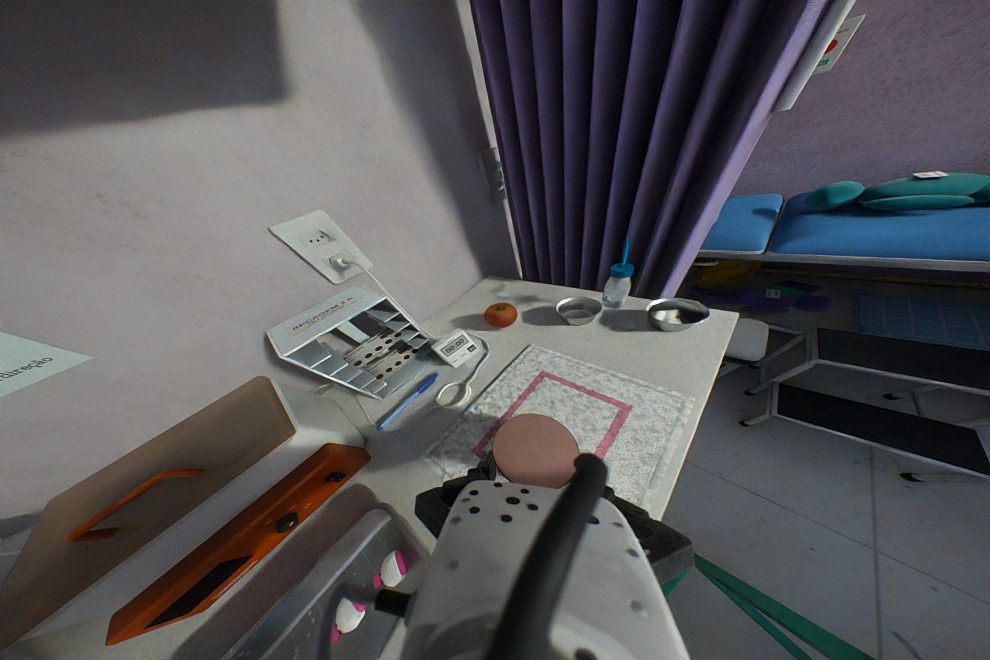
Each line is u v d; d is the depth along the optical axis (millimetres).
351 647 201
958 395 802
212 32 223
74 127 199
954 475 602
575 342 404
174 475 208
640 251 510
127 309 259
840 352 694
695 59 265
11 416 237
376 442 350
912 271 950
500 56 328
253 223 299
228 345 335
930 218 616
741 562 648
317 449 277
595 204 422
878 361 651
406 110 363
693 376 309
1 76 173
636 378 326
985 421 600
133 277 253
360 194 368
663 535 126
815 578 601
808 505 697
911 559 588
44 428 255
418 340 419
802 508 695
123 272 247
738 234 778
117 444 299
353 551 250
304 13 256
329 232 352
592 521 117
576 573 87
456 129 431
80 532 181
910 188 629
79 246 223
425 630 71
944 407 788
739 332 834
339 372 359
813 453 780
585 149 383
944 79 638
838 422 692
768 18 245
